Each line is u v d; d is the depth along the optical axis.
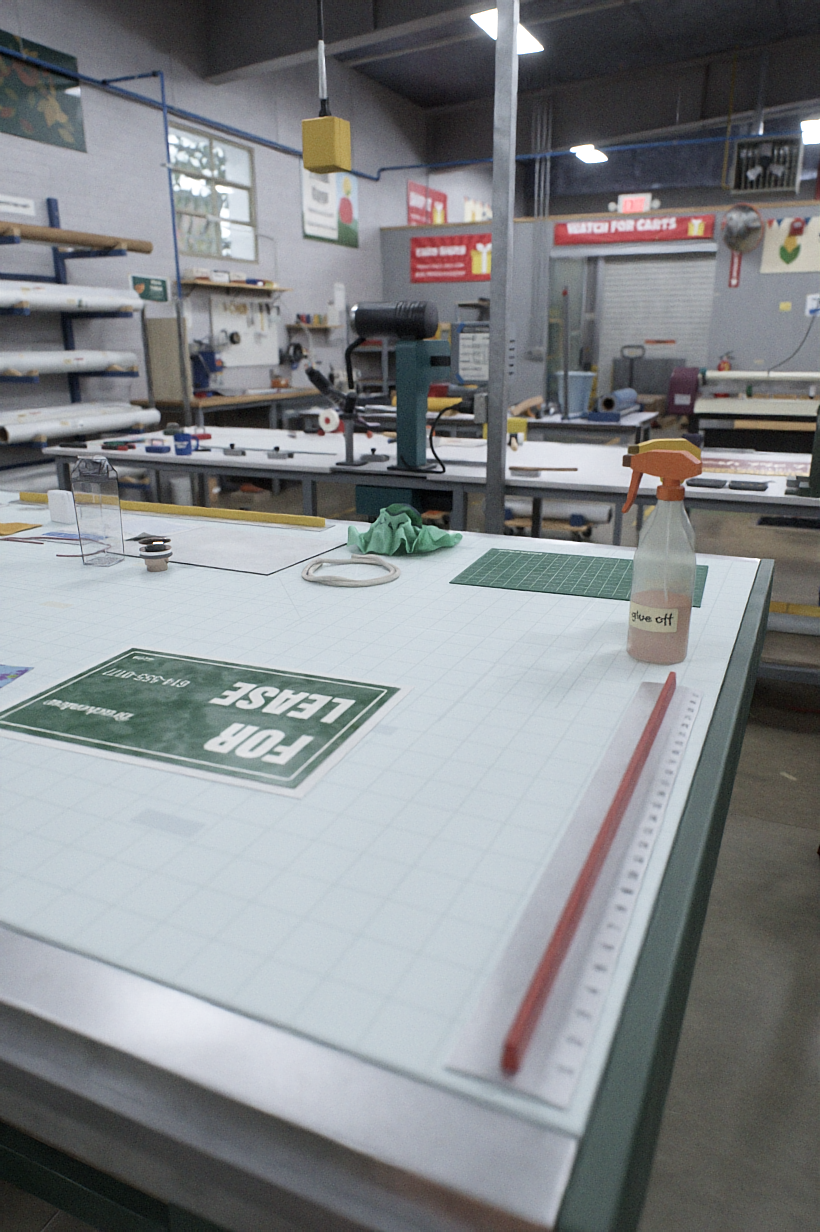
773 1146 1.529
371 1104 0.533
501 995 0.609
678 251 9.102
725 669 1.217
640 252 9.258
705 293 14.100
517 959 0.645
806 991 1.890
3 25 5.527
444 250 10.104
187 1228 0.893
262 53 7.074
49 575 1.712
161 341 6.532
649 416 5.799
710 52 9.526
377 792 0.890
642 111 10.262
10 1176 1.245
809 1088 1.646
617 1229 0.471
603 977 0.628
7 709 1.089
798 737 3.089
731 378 5.204
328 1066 0.560
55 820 0.840
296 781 0.909
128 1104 0.582
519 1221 0.467
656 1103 0.623
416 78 9.788
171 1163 0.568
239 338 7.983
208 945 0.667
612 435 5.380
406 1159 0.497
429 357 3.407
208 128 7.393
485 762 0.952
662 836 0.810
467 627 1.397
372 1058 0.564
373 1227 0.501
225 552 1.875
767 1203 1.428
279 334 8.731
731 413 5.279
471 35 8.114
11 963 0.654
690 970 0.813
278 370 8.794
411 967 0.643
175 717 1.064
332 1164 0.519
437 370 3.494
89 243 5.677
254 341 8.325
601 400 5.484
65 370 5.863
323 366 9.574
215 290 7.744
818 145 12.953
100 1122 0.590
